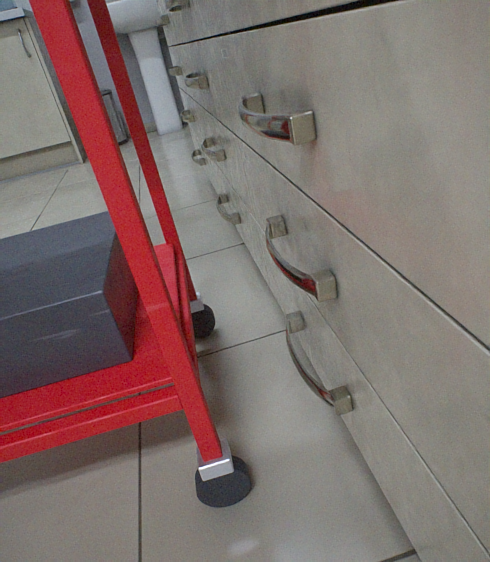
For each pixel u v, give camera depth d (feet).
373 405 1.310
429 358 0.855
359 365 1.333
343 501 1.846
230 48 1.854
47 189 8.031
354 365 1.387
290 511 1.856
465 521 0.918
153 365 1.711
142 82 10.774
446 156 0.620
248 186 2.446
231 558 1.739
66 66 1.108
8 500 2.205
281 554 1.714
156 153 8.801
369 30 0.725
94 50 10.282
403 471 1.212
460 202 0.619
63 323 1.632
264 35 1.317
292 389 2.462
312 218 1.376
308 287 1.351
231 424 2.333
